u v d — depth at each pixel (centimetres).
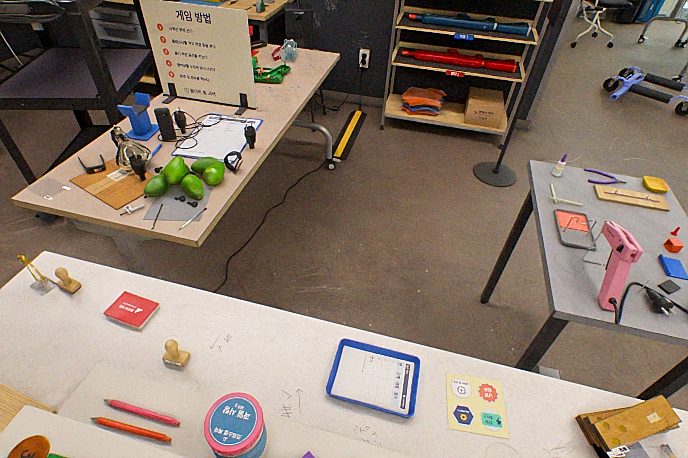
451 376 79.4
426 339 167.3
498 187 249.9
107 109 173.6
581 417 72.7
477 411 74.5
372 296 182.9
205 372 78.1
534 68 211.9
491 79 290.3
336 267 195.1
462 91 301.4
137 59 207.4
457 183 251.3
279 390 76.0
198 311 88.5
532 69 212.8
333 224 218.2
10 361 78.2
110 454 53.5
